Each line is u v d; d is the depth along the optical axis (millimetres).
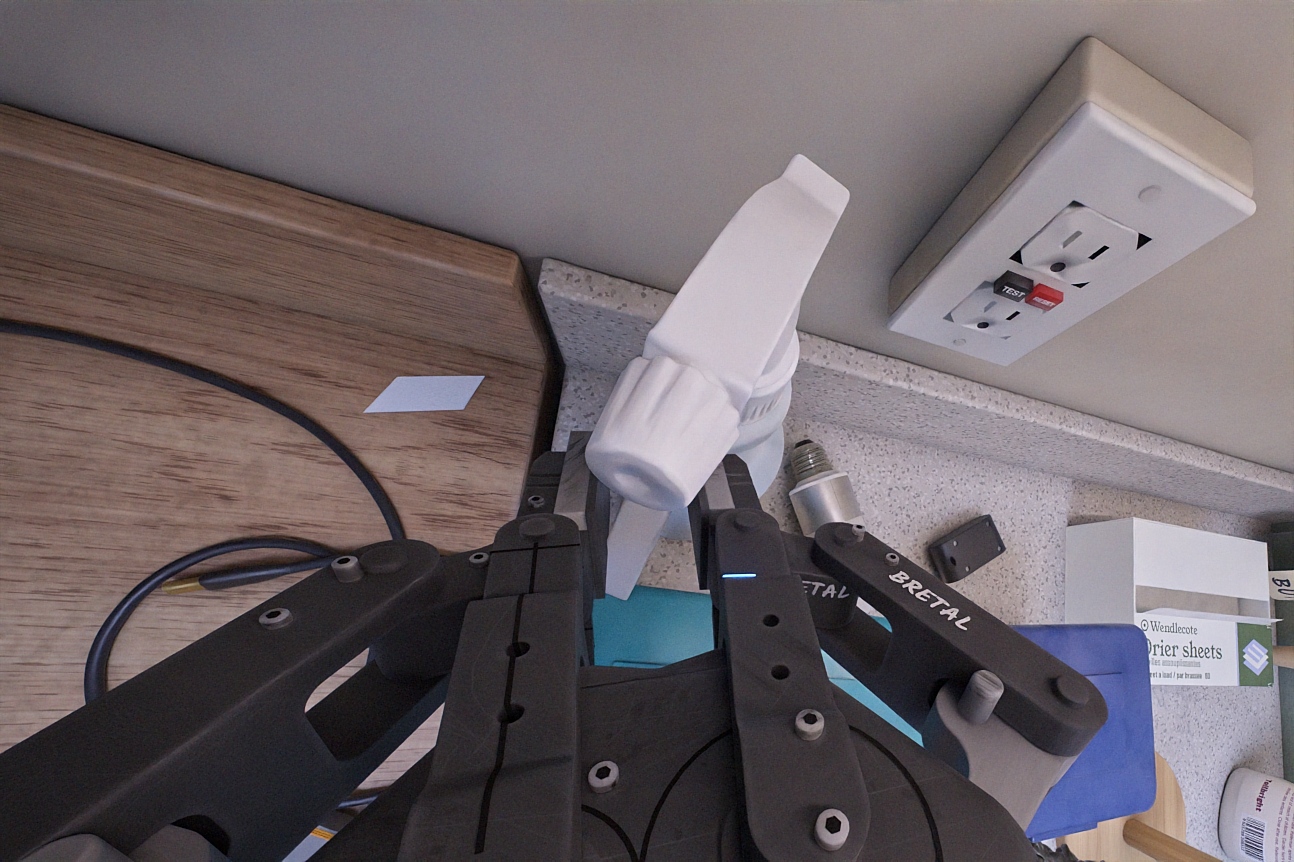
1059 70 137
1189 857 382
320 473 263
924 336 232
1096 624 303
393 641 73
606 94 156
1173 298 231
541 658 59
